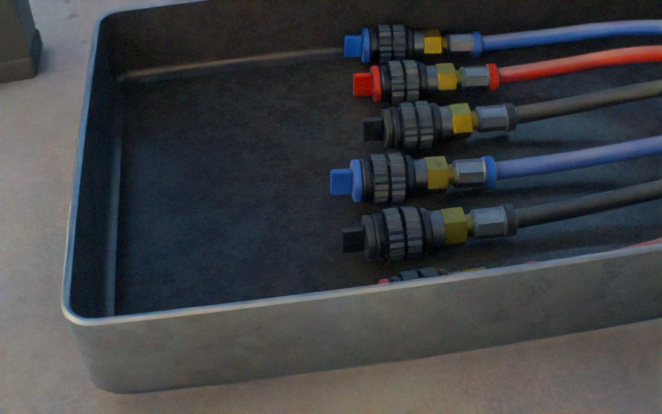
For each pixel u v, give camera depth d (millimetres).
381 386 306
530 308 299
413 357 310
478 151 391
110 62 429
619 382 301
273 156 394
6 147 413
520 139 396
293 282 338
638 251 288
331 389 306
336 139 401
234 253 351
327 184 379
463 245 349
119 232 362
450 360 313
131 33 426
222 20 429
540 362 310
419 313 292
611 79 429
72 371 314
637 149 367
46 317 334
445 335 302
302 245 353
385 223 335
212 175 386
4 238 367
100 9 506
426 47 433
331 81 434
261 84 434
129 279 342
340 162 389
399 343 302
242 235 358
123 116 420
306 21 437
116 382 296
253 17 431
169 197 376
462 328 301
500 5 445
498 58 445
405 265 343
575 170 380
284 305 279
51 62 467
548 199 367
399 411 298
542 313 302
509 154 389
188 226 363
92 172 353
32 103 439
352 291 280
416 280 282
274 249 352
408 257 337
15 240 366
